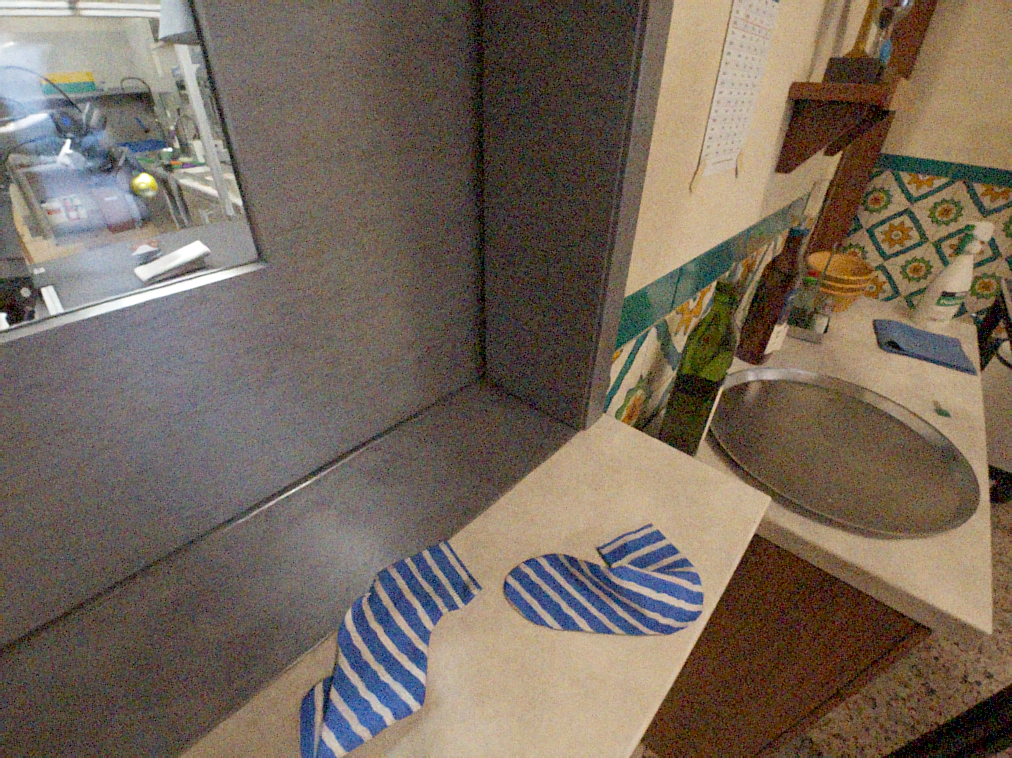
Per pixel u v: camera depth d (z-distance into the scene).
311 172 0.324
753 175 0.613
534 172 0.395
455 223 0.450
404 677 0.278
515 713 0.267
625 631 0.305
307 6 0.276
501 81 0.378
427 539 0.377
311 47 0.288
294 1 0.269
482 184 0.455
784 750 1.003
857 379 0.801
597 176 0.355
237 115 0.274
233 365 0.339
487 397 0.552
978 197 1.727
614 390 0.536
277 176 0.308
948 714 1.039
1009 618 1.240
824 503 0.552
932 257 1.920
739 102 0.469
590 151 0.349
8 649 0.285
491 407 0.535
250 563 0.354
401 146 0.370
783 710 0.653
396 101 0.350
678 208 0.462
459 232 0.459
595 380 0.459
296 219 0.330
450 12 0.350
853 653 0.527
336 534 0.380
